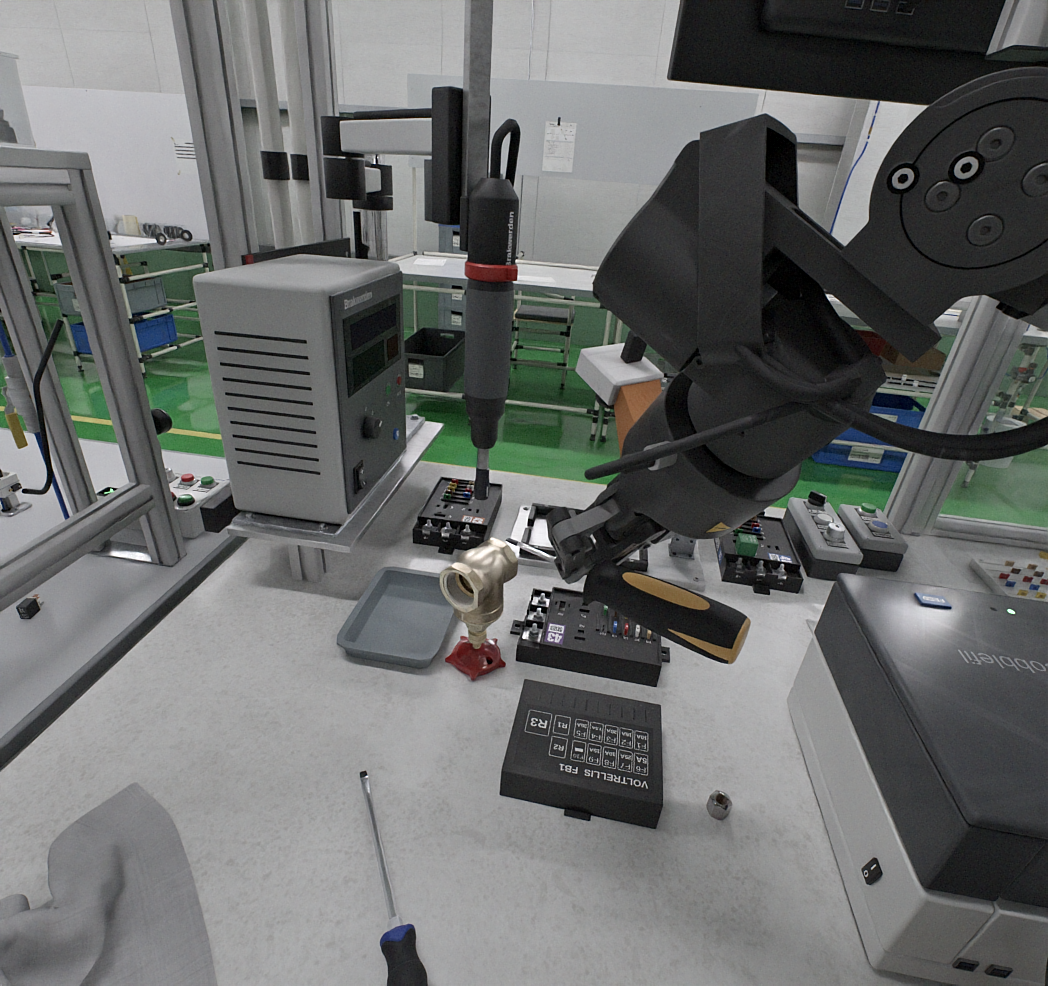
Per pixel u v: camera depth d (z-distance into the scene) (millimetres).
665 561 867
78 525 795
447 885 458
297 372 643
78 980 377
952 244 169
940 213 167
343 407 671
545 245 5921
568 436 3926
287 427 679
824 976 420
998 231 163
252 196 6140
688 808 531
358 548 863
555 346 6089
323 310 608
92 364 4617
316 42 807
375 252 873
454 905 446
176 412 3849
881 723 451
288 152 5882
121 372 821
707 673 685
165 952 405
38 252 6690
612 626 703
